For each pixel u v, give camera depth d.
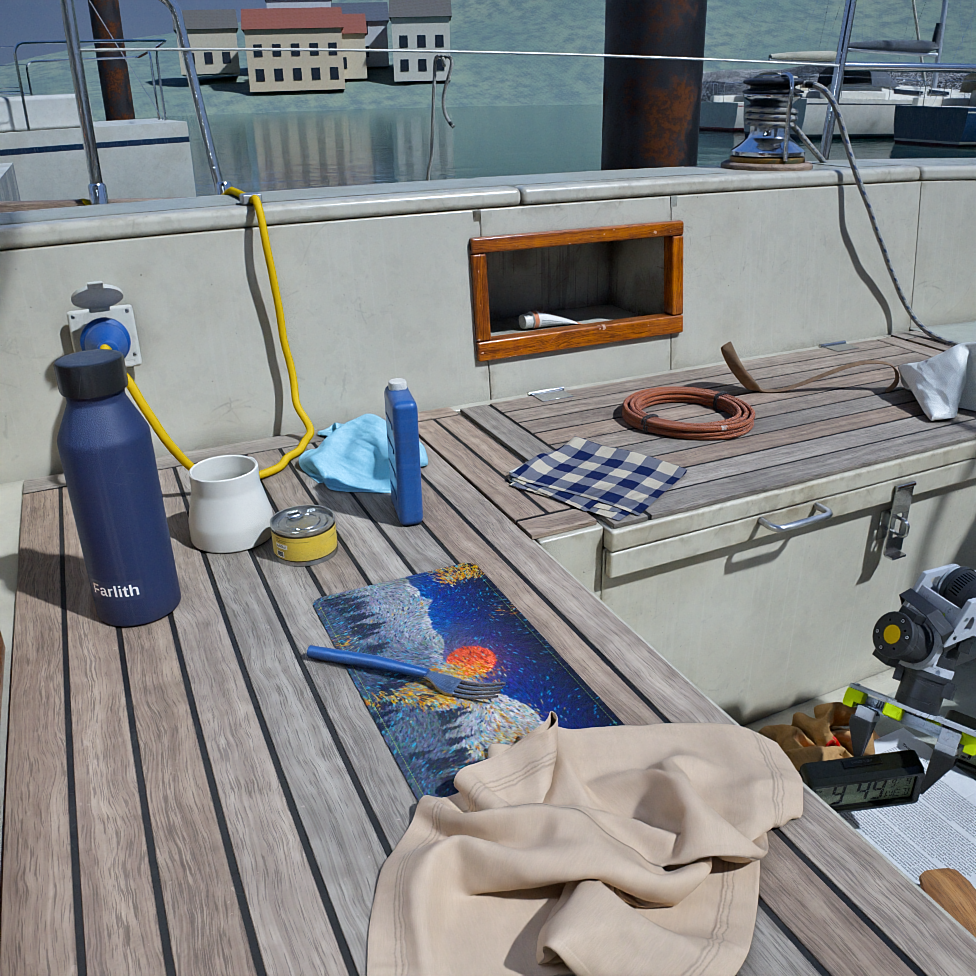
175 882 0.585
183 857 0.605
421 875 0.558
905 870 1.079
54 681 0.793
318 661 0.817
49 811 0.645
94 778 0.677
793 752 1.204
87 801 0.654
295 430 1.389
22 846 0.613
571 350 1.560
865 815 1.167
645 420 1.331
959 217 1.865
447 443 1.316
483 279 1.442
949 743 1.036
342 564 0.985
